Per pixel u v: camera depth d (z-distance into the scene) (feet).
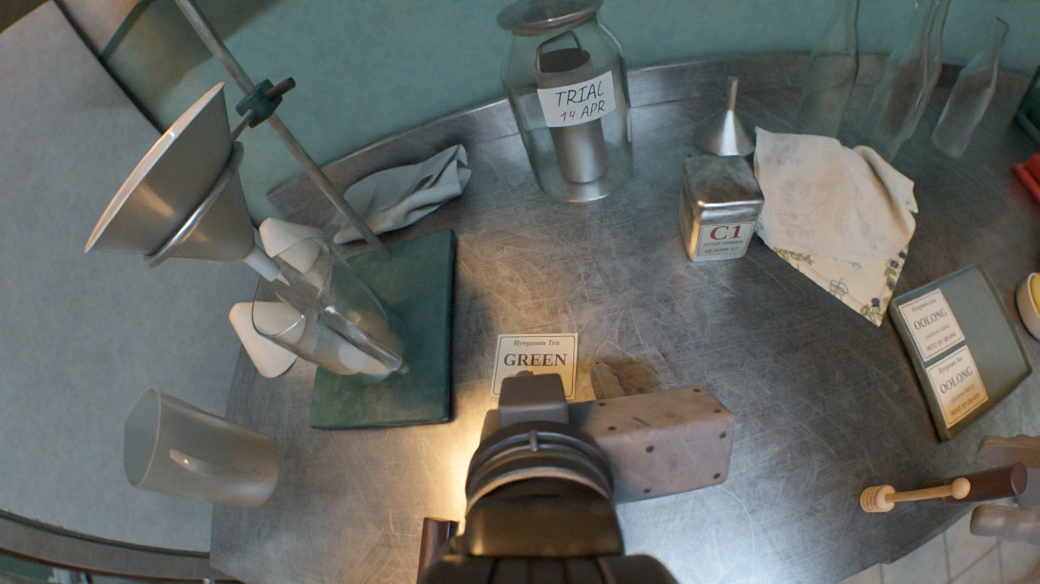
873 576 1.861
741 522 0.680
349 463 1.016
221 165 0.503
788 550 0.602
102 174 0.886
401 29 1.207
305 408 1.167
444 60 1.357
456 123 1.579
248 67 1.168
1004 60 0.813
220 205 0.531
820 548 0.573
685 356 0.940
